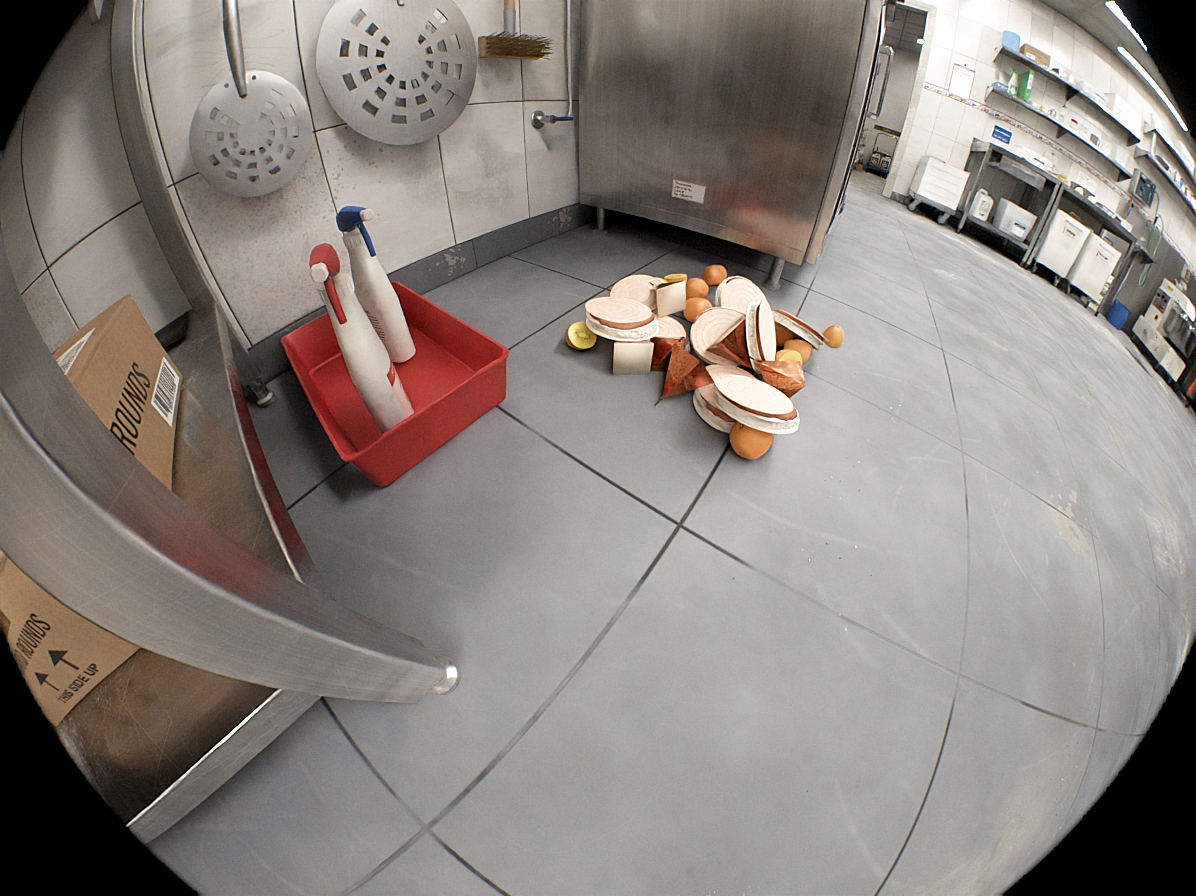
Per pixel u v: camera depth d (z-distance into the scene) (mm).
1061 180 1297
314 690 111
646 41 621
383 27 374
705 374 513
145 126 171
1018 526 348
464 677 269
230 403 220
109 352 122
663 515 409
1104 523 299
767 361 532
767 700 254
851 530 383
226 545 88
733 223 788
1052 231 1517
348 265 606
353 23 359
